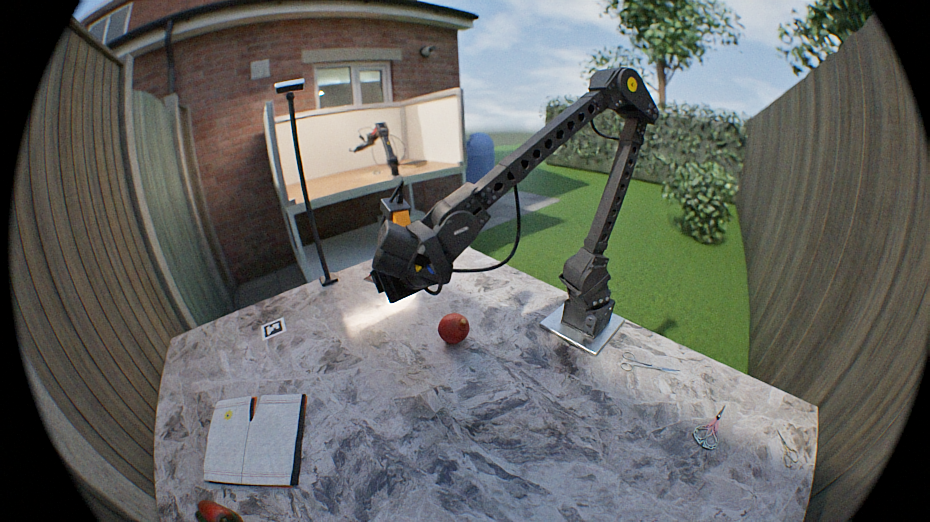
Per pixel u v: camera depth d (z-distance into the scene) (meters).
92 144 0.223
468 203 0.391
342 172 2.497
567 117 0.402
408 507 0.291
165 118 0.920
